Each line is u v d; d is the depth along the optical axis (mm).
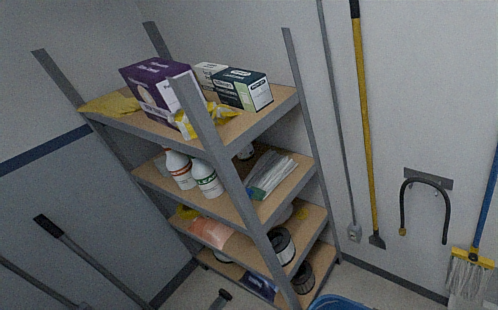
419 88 863
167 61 904
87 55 1169
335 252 1702
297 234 1398
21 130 1033
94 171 1256
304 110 1124
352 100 1016
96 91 1216
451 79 799
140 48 1344
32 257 1116
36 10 1019
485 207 916
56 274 1193
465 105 824
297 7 902
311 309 1230
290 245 1267
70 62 1125
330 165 1301
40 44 1042
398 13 764
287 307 1462
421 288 1544
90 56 1179
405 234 1241
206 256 1753
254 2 972
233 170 833
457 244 1197
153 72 824
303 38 961
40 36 1038
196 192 1180
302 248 1330
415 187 1119
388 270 1612
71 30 1112
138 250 1489
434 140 947
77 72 1149
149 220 1516
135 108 1042
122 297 1454
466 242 1163
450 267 1260
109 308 1405
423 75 832
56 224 1167
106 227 1335
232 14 1052
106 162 1293
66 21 1095
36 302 1149
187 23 1203
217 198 1141
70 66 1127
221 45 1181
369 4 787
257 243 1016
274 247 1213
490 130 832
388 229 1376
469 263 1112
